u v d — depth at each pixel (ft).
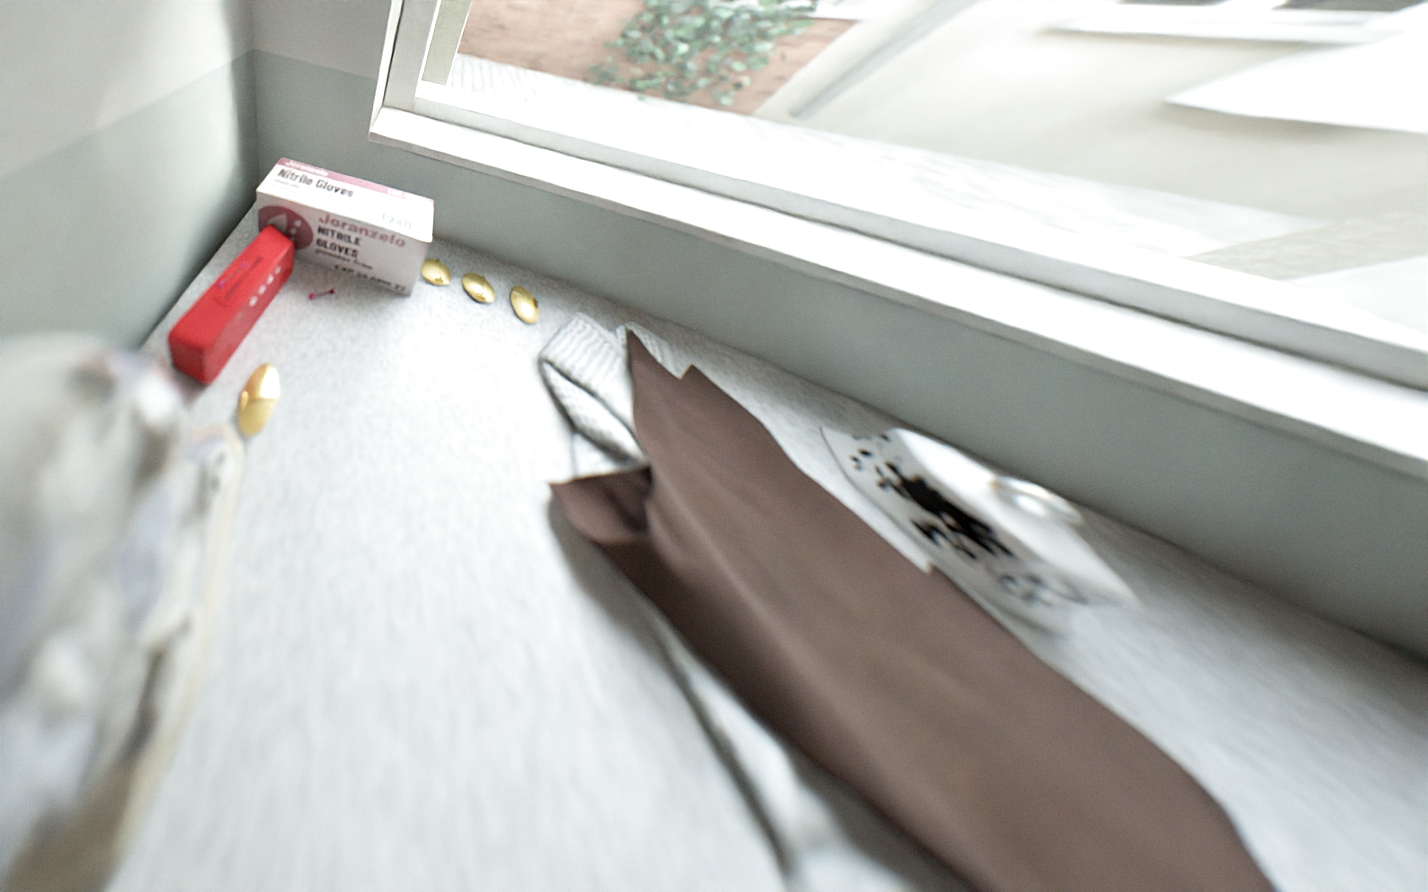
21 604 0.354
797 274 1.227
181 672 0.670
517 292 1.417
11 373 0.320
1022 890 0.837
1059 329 1.167
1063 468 1.305
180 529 0.686
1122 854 0.880
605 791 0.763
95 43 0.756
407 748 0.739
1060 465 1.303
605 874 0.727
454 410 1.074
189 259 1.345
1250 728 1.092
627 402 1.125
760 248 1.217
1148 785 0.938
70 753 0.481
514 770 0.750
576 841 0.733
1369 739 1.145
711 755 0.815
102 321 1.012
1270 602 1.288
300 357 1.122
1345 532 1.197
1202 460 1.197
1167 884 0.873
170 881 0.671
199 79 1.113
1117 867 0.870
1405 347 1.234
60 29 0.687
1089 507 1.341
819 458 1.217
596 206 1.313
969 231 1.322
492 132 1.571
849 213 1.348
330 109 1.440
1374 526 1.175
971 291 1.223
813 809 0.808
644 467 0.970
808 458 1.208
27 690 0.392
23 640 0.358
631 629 0.874
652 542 0.857
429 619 0.816
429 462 0.977
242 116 1.448
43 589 0.365
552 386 1.150
